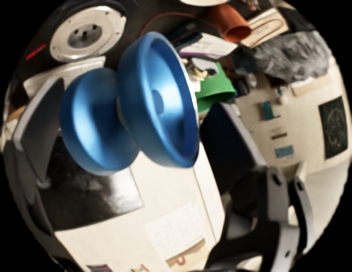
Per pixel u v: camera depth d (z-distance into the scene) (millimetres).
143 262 523
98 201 386
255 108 3518
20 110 206
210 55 536
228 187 55
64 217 300
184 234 676
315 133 2225
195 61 543
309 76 1671
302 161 2600
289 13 569
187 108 83
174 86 80
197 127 79
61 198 316
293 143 2803
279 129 3079
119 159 65
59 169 339
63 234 369
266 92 3149
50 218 262
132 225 567
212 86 1021
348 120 962
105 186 412
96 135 54
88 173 392
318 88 1861
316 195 1502
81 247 396
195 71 562
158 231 615
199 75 570
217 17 262
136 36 329
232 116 63
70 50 136
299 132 2622
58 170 336
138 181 636
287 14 604
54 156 337
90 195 377
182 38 345
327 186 1370
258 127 3566
